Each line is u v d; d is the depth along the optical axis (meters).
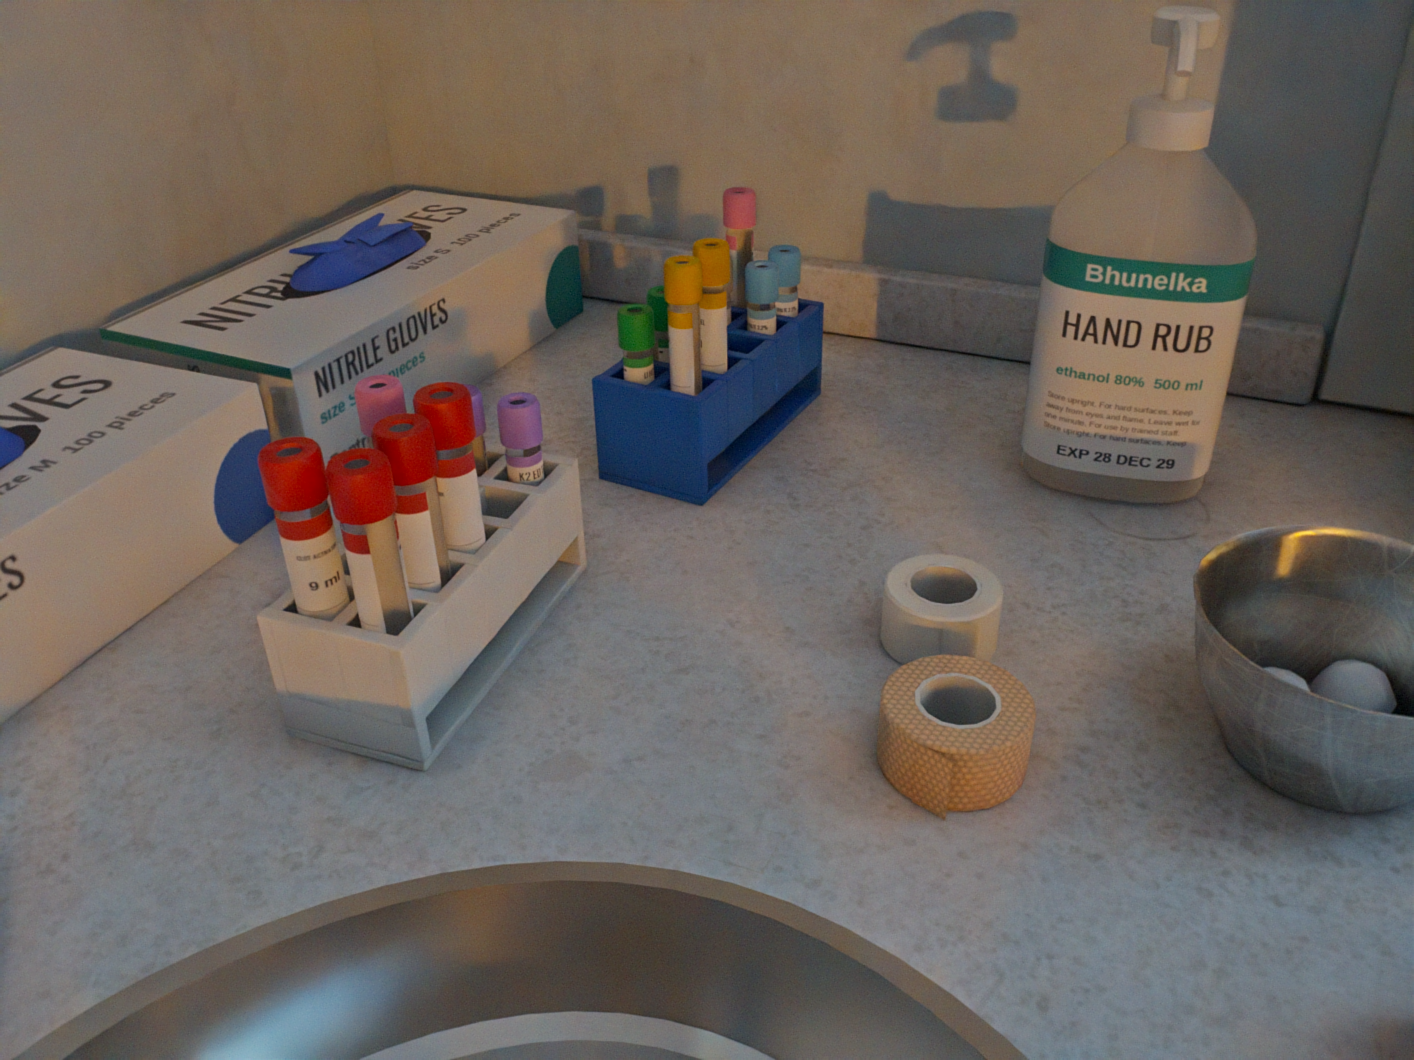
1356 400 0.586
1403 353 0.566
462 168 0.749
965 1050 0.253
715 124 0.666
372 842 0.364
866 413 0.600
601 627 0.454
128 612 0.457
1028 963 0.321
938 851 0.356
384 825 0.370
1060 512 0.517
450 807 0.376
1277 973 0.316
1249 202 0.573
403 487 0.389
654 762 0.391
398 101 0.743
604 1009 0.304
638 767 0.389
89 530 0.432
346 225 0.677
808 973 0.280
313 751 0.399
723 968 0.292
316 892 0.348
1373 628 0.401
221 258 0.654
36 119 0.534
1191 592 0.464
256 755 0.398
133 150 0.586
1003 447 0.567
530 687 0.425
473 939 0.296
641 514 0.523
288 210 0.693
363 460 0.354
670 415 0.512
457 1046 0.299
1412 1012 0.304
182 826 0.371
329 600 0.379
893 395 0.617
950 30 0.591
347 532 0.366
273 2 0.649
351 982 0.289
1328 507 0.515
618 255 0.715
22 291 0.546
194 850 0.362
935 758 0.358
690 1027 0.301
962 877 0.347
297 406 0.522
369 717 0.385
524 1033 0.302
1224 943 0.325
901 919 0.335
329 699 0.388
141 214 0.599
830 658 0.435
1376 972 0.315
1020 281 0.639
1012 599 0.463
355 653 0.372
